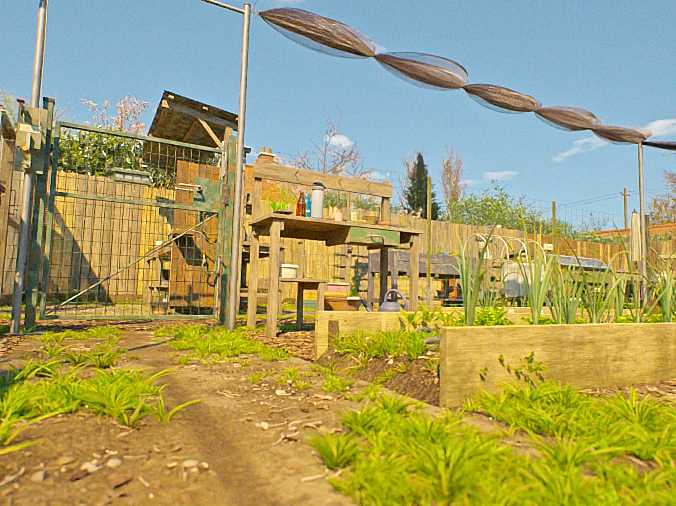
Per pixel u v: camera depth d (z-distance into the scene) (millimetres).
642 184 5601
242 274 6288
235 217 3085
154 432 893
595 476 717
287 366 1710
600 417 956
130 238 6819
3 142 5257
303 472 707
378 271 5730
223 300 3073
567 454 750
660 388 1479
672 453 838
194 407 1092
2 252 5063
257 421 974
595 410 1074
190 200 4478
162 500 606
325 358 1751
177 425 937
